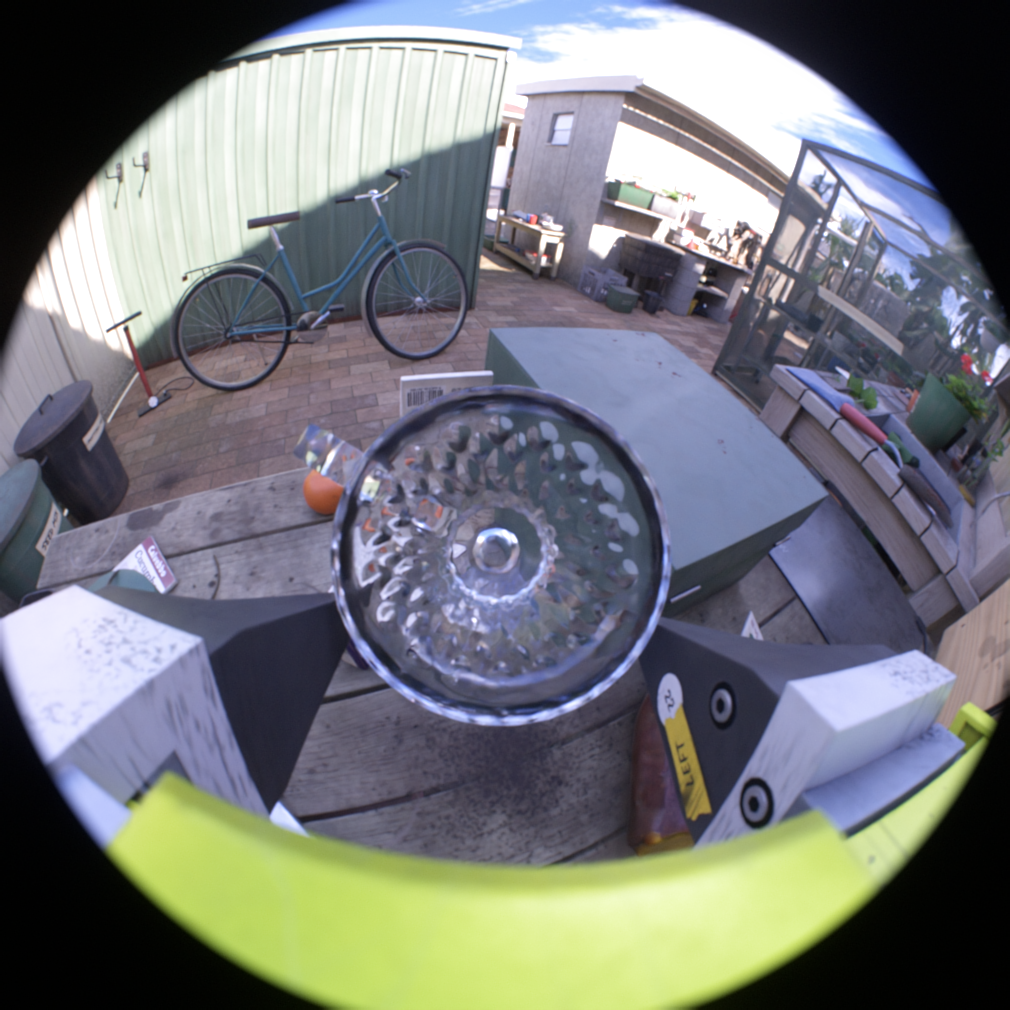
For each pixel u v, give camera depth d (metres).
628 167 2.544
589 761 0.240
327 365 1.939
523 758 0.237
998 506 0.365
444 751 0.233
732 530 0.212
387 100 1.269
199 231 1.379
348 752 0.219
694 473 0.242
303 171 1.430
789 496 0.248
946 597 0.347
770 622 0.340
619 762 0.241
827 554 0.417
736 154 2.507
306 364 1.932
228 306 1.846
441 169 1.774
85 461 0.853
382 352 2.091
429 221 2.046
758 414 2.401
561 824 0.205
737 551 0.226
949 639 0.279
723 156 2.526
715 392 0.339
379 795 0.203
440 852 0.183
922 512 0.391
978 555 0.341
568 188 3.103
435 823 0.197
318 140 1.319
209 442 1.424
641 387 0.310
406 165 1.675
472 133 1.623
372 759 0.219
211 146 1.000
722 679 0.052
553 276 3.599
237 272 1.302
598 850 0.193
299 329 1.631
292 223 1.672
